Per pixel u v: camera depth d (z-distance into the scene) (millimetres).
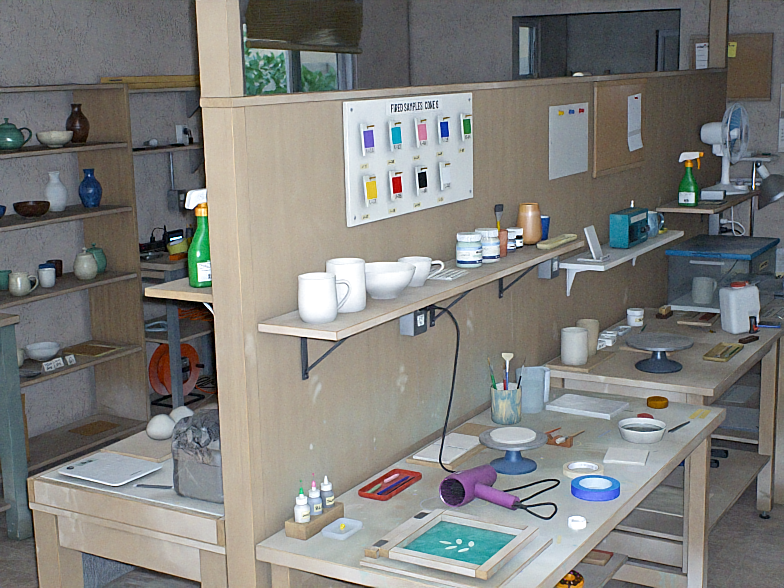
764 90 7164
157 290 2688
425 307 3109
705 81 5354
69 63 5635
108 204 5644
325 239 2796
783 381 4736
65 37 5601
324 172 2770
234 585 2700
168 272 5612
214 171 2508
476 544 2564
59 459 5301
